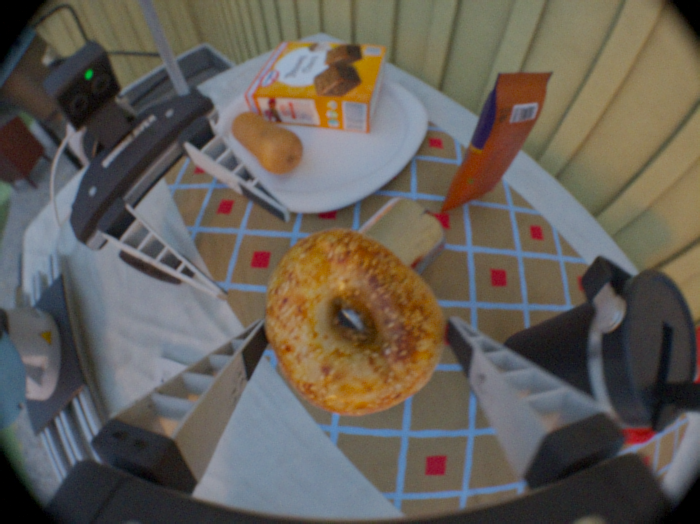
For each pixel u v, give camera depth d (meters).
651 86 0.199
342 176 0.354
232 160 0.169
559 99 0.350
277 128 0.316
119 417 0.056
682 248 0.264
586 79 0.286
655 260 0.326
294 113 0.371
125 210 0.140
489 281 0.307
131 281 0.304
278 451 0.233
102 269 0.310
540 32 0.295
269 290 0.134
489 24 0.355
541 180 0.375
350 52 0.372
